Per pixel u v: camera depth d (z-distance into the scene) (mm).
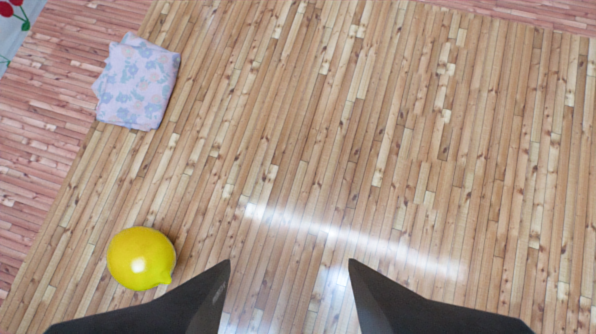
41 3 430
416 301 91
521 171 339
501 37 383
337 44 393
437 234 327
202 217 344
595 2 391
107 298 327
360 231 332
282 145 361
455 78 372
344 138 360
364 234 331
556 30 383
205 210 346
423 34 390
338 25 400
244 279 325
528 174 338
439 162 347
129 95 373
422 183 341
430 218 331
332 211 339
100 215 351
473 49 381
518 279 311
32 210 358
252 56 395
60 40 418
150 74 370
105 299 327
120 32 416
